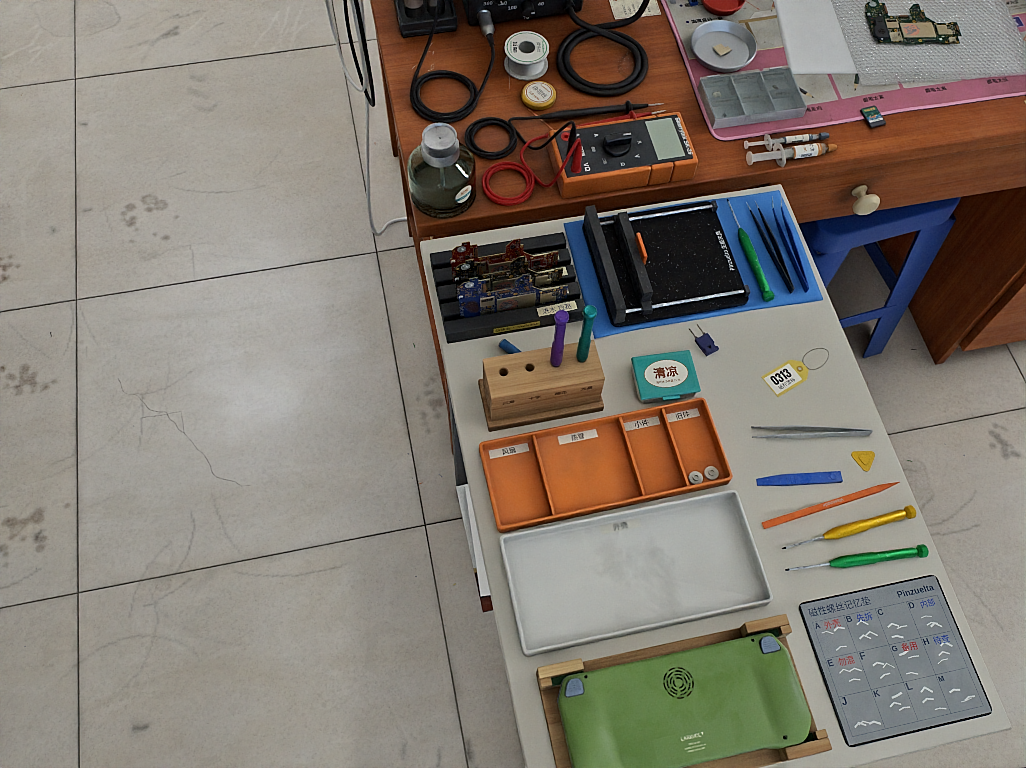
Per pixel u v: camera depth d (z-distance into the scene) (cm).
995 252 161.8
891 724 83.1
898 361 186.3
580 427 94.6
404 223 198.2
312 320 186.9
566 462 93.5
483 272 100.3
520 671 84.4
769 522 91.0
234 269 191.8
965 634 87.0
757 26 121.8
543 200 108.4
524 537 89.6
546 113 114.3
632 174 107.0
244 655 157.3
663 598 87.6
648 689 80.6
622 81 116.0
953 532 170.5
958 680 84.9
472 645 159.0
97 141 205.8
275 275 191.4
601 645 85.7
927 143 113.9
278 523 167.8
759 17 122.5
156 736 151.2
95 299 187.7
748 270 104.5
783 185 116.4
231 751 150.5
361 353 183.8
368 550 166.0
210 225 196.5
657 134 109.0
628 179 107.7
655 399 96.0
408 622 160.5
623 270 103.1
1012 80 118.6
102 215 196.9
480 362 98.5
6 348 182.1
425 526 168.5
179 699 153.8
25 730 151.0
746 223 107.4
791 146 111.2
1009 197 155.7
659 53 119.4
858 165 114.1
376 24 120.4
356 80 216.0
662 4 123.0
